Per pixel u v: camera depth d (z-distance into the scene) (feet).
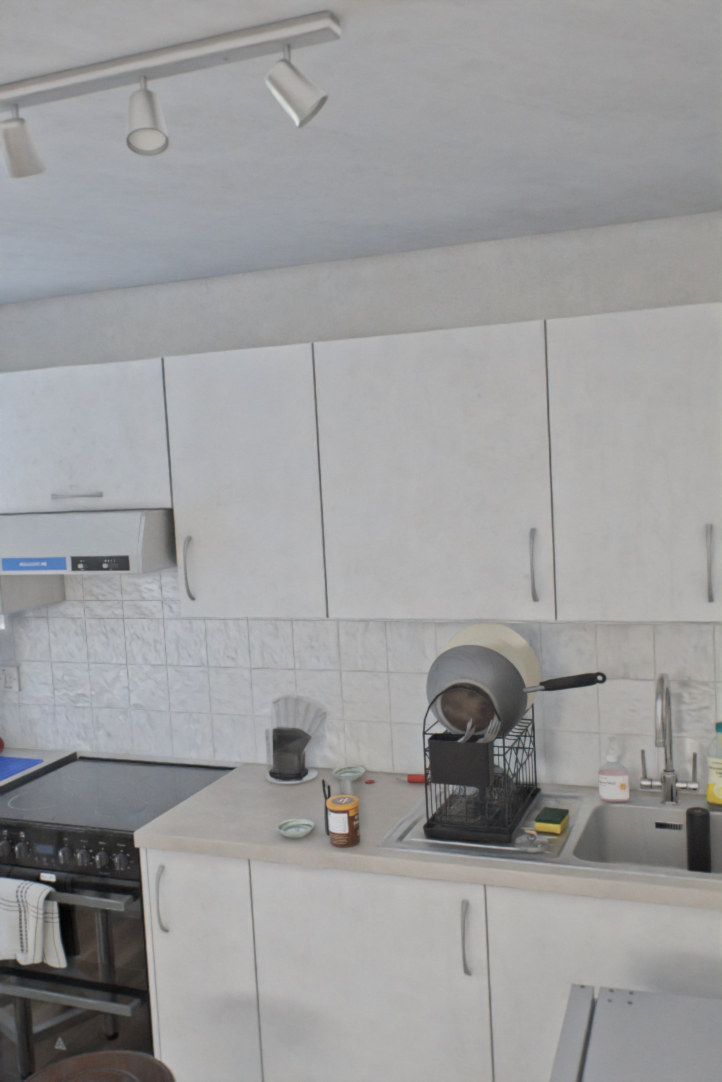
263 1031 8.368
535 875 7.325
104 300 10.517
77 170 6.261
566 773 9.174
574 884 7.225
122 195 6.885
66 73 4.683
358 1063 8.071
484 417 8.101
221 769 10.378
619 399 7.708
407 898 7.783
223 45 4.384
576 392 7.820
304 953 8.158
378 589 8.569
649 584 7.754
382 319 9.438
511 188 7.238
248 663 10.264
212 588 9.155
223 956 8.443
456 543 8.282
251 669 10.258
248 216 7.655
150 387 9.197
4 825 9.222
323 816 8.716
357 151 6.172
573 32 4.566
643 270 8.559
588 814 8.414
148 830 8.600
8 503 9.900
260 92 5.104
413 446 8.340
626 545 7.789
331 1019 8.124
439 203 7.564
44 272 9.377
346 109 5.419
